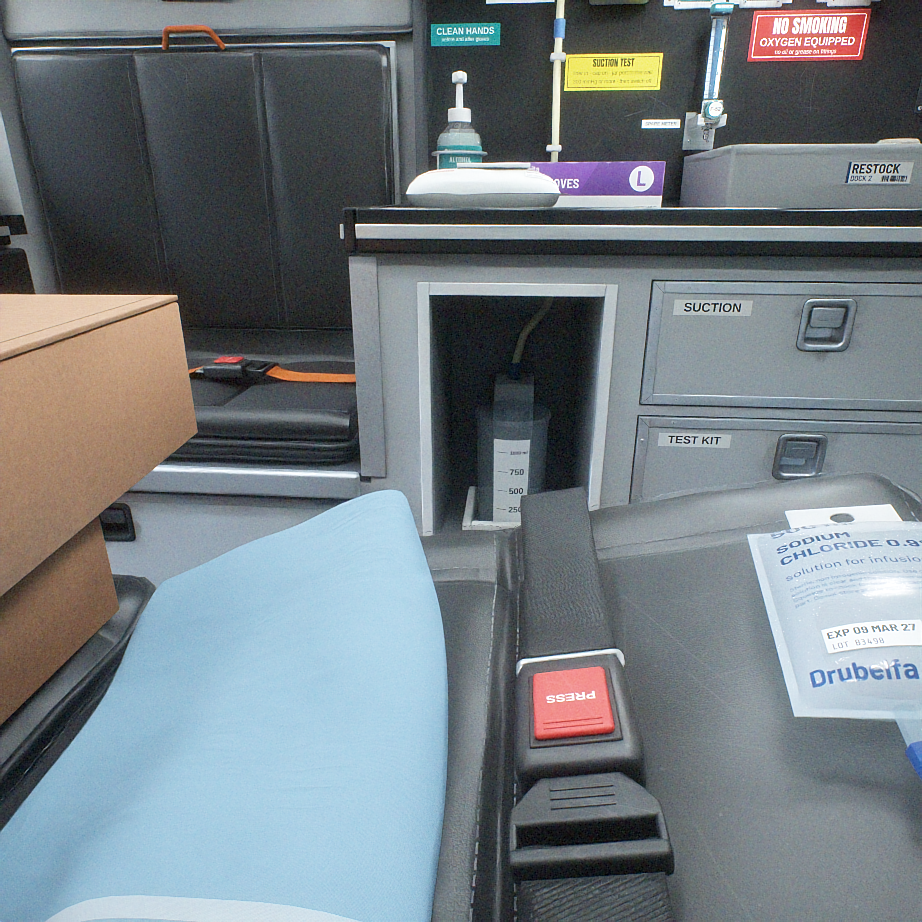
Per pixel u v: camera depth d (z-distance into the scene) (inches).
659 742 11.24
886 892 8.34
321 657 12.33
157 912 8.08
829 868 8.74
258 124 44.00
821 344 29.36
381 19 42.89
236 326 49.39
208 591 16.04
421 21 41.41
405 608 13.20
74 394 15.00
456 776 11.83
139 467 17.93
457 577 18.40
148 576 37.07
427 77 42.32
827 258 28.10
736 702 11.63
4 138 46.11
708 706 11.69
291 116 43.54
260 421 33.55
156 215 47.02
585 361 36.89
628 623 14.46
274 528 35.23
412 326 30.67
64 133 44.99
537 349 40.79
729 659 12.67
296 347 52.28
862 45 39.66
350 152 43.92
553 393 41.72
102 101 44.16
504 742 12.91
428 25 41.26
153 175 45.84
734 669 12.38
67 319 16.08
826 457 31.24
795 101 41.07
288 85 42.94
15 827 11.85
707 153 36.07
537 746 10.35
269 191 45.76
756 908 8.49
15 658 15.81
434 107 42.91
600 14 40.28
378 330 30.76
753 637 13.10
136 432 17.75
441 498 37.96
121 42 45.41
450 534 19.63
